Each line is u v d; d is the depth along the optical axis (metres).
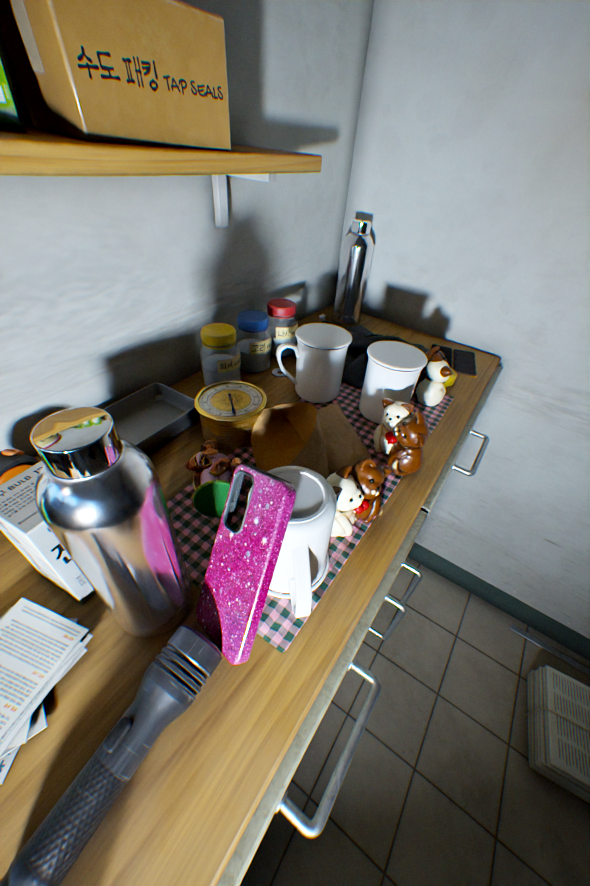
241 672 0.294
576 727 0.920
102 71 0.269
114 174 0.284
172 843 0.223
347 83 0.645
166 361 0.576
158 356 0.559
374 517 0.425
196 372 0.645
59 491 0.187
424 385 0.599
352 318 0.836
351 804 0.849
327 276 0.878
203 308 0.592
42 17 0.246
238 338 0.701
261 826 0.239
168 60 0.294
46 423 0.186
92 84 0.268
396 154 0.707
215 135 0.348
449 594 1.266
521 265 0.690
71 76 0.258
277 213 0.638
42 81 0.281
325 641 0.318
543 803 0.884
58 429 0.184
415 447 0.457
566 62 0.539
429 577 1.310
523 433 0.863
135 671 0.288
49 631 0.290
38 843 0.201
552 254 0.656
